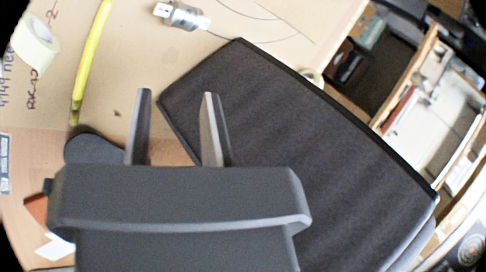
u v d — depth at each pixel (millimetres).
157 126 307
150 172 77
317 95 214
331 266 146
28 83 143
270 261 74
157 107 286
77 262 51
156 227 67
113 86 224
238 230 78
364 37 1577
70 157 213
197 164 212
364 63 1654
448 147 1464
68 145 203
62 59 160
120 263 57
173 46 242
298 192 96
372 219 153
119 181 70
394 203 153
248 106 227
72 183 62
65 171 64
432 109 1569
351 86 1776
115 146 253
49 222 57
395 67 1785
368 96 1964
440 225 1274
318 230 161
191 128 234
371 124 1349
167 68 257
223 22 260
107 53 194
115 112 246
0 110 127
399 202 152
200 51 270
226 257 70
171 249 66
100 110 230
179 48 249
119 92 234
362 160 176
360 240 149
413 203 148
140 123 103
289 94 222
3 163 153
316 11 334
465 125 1350
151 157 338
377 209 155
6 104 131
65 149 202
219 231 75
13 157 164
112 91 227
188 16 200
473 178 1166
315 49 414
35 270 270
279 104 220
